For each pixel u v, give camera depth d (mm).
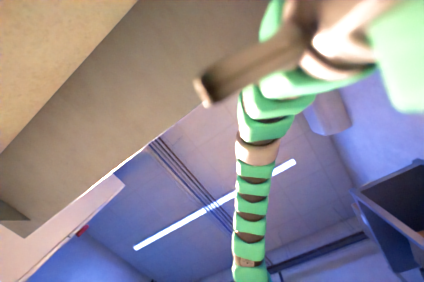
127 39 263
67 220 768
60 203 406
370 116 1037
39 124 326
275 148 272
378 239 1049
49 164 362
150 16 250
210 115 1693
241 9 243
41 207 413
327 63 80
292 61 81
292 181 1971
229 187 2035
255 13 244
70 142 339
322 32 68
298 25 77
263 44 76
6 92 235
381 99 887
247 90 182
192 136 1790
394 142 988
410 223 988
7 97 243
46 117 320
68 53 246
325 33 67
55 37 212
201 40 260
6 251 573
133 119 315
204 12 246
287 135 1748
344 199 2047
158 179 2027
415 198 917
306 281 1893
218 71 76
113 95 299
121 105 305
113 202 2198
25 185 387
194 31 256
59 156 353
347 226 2095
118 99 301
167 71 280
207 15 247
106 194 1004
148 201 2171
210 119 1709
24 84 243
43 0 169
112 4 224
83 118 318
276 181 1976
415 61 50
